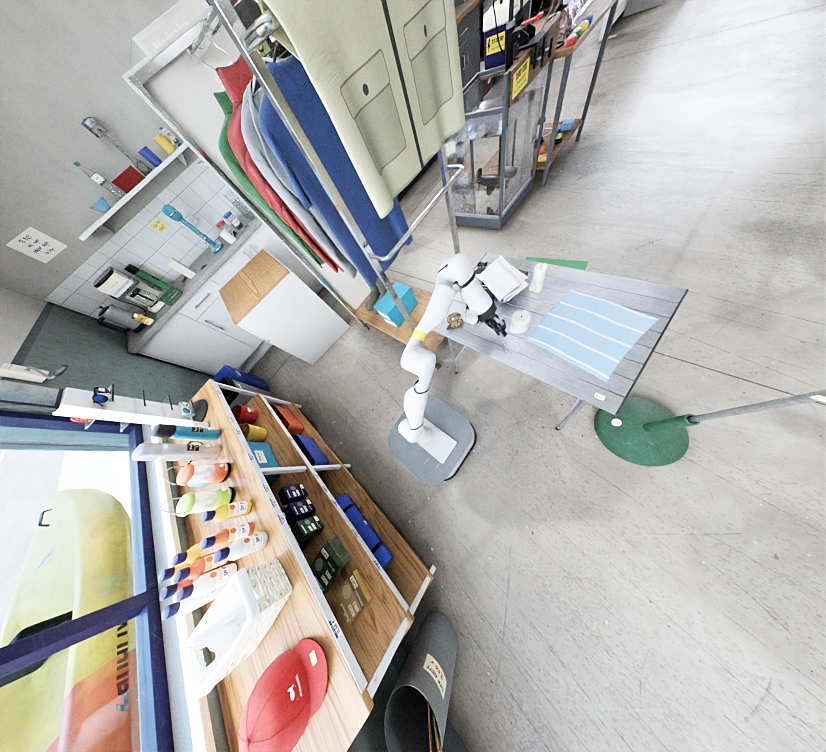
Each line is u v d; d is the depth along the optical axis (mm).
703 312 1214
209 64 852
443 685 789
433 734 761
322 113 682
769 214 1294
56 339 1398
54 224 1521
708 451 993
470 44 2589
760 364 1048
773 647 751
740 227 1322
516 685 917
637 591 904
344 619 866
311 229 952
